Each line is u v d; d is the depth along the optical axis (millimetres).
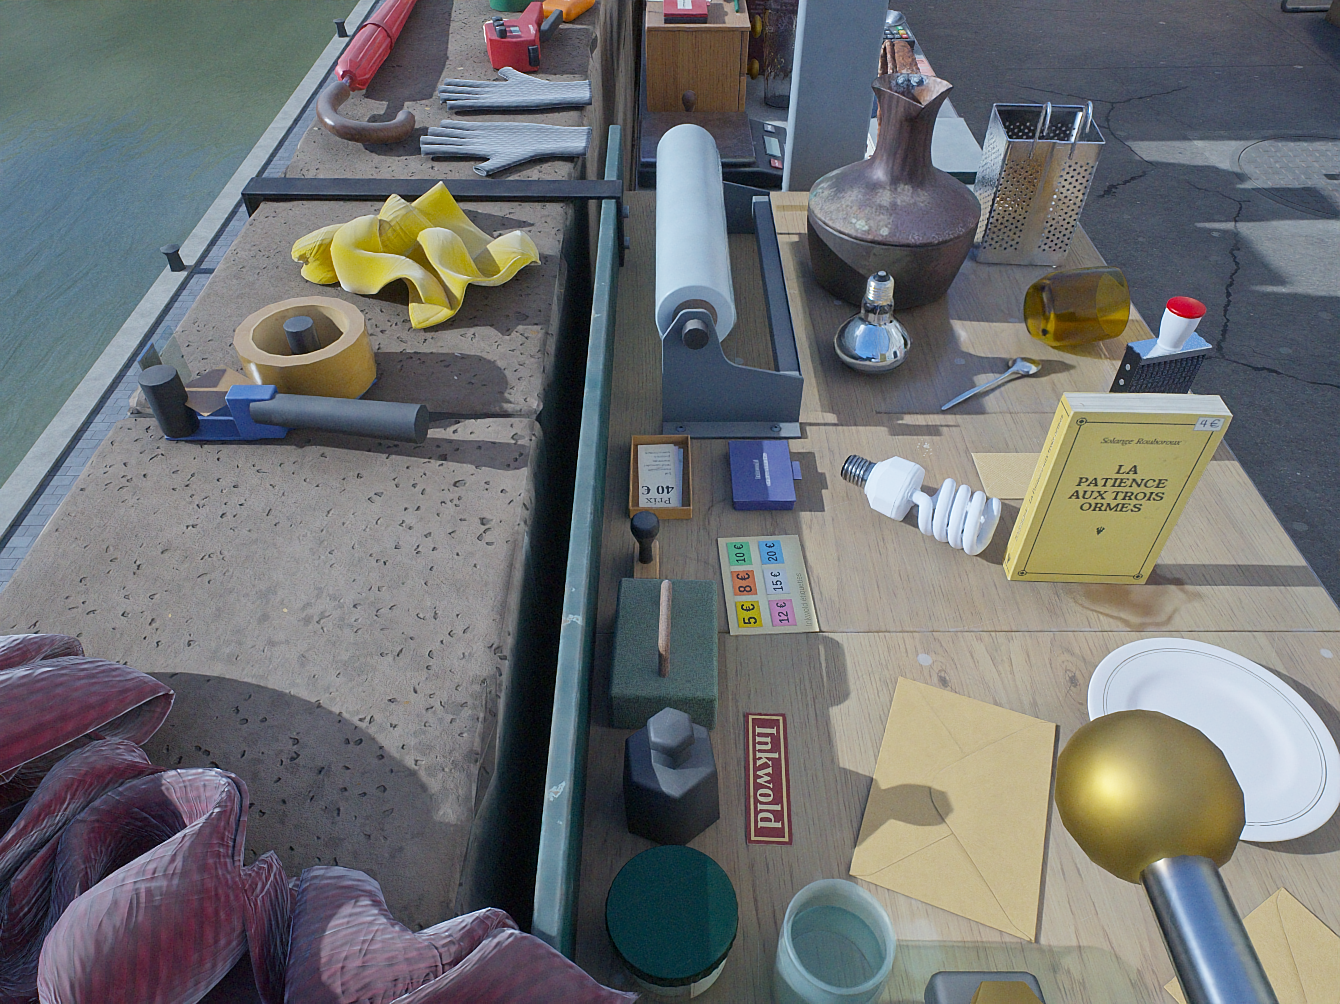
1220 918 206
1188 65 3864
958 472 878
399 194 1069
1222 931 204
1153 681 698
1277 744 663
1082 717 687
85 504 716
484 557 679
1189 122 3454
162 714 545
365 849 521
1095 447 681
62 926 401
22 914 450
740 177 1412
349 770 556
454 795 545
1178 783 217
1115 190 3065
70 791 470
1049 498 716
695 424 920
